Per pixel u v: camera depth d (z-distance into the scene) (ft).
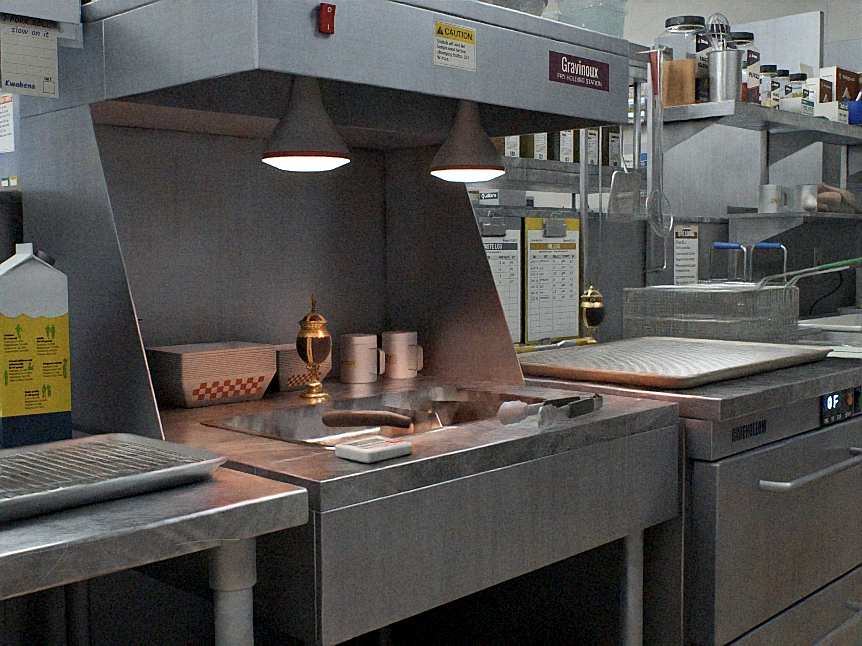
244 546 3.501
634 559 5.468
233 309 6.048
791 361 6.676
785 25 13.630
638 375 5.798
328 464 3.930
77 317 4.846
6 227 5.239
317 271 6.503
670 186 14.977
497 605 6.521
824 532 6.436
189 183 5.791
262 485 3.585
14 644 5.364
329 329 6.597
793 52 13.575
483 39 4.664
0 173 12.760
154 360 5.400
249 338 6.141
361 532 3.797
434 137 6.157
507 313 8.154
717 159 14.430
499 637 6.524
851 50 15.167
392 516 3.912
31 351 4.348
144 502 3.352
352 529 3.763
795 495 6.096
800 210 10.637
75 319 4.861
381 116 5.780
